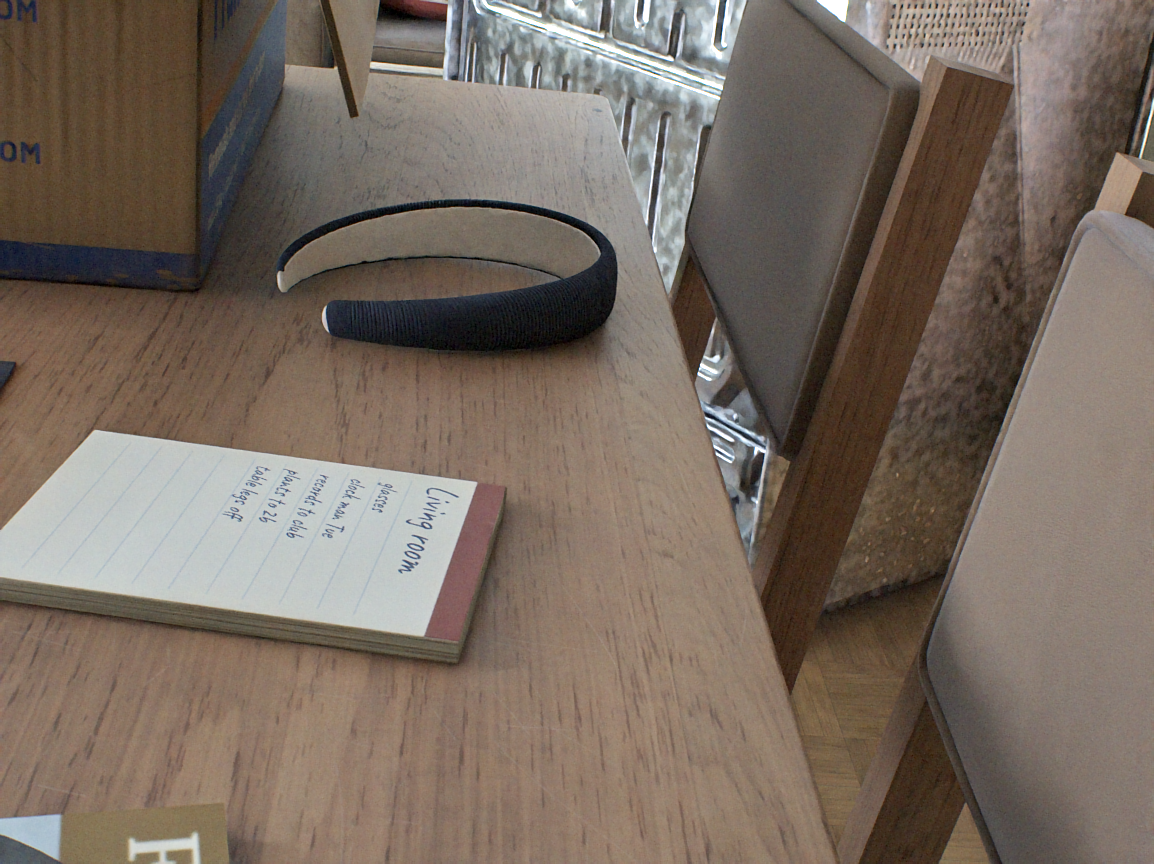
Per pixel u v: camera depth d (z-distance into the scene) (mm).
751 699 458
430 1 2947
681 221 1890
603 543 537
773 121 885
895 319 724
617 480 584
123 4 662
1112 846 431
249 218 827
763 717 450
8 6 659
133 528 495
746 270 883
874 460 752
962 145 694
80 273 707
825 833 405
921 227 707
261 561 485
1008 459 554
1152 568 433
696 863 388
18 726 409
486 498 541
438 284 764
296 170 922
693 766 425
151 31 668
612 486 579
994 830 501
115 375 622
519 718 437
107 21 665
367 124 1042
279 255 778
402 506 528
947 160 696
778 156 861
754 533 1864
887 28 1666
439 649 457
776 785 421
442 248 795
